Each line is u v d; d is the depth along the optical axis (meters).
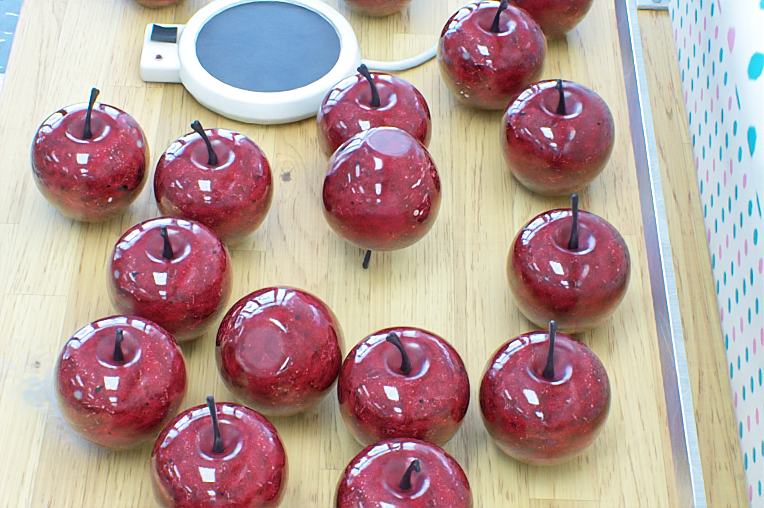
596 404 0.965
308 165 1.171
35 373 1.038
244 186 1.067
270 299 0.986
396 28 1.274
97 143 1.079
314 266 1.108
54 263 1.100
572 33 1.279
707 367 1.064
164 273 1.007
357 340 1.067
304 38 1.229
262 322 0.974
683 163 1.188
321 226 1.132
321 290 1.094
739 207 1.003
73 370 0.958
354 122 1.107
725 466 1.012
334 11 1.247
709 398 1.047
